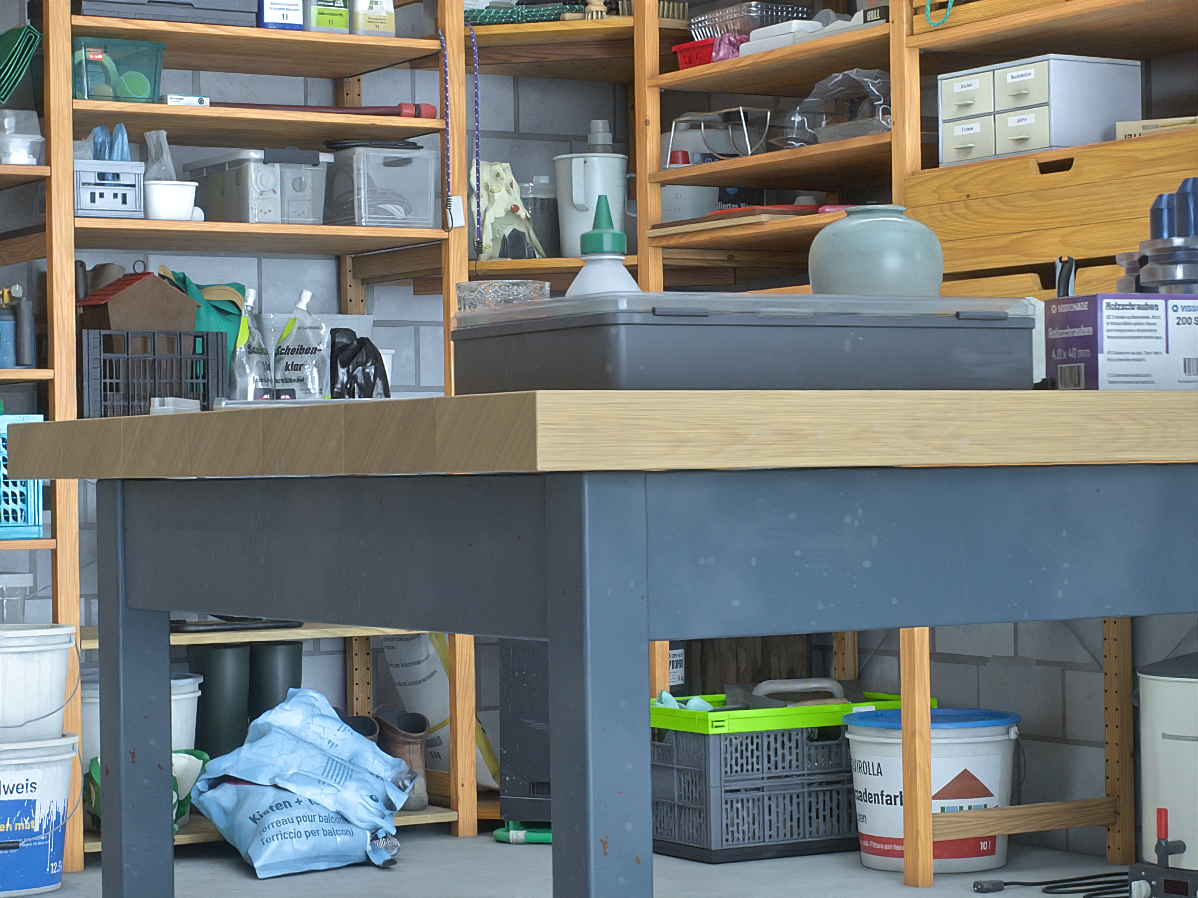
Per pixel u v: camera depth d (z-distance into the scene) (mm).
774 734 5630
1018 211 4940
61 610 5602
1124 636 5461
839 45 5404
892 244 1967
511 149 6736
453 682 6051
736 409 1528
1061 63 4942
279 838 5499
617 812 1534
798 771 5649
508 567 1604
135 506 2048
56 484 5602
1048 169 5037
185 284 6113
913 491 1643
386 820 5653
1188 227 2416
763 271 6260
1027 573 1685
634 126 6841
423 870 5541
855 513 1622
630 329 1574
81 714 5784
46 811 5309
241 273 6384
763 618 1590
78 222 5631
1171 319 1776
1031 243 4912
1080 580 1705
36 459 2056
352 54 6095
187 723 5861
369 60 6188
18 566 6114
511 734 5965
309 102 6474
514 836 5902
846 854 5670
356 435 1635
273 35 5849
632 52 6159
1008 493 1678
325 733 5817
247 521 1891
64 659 5364
